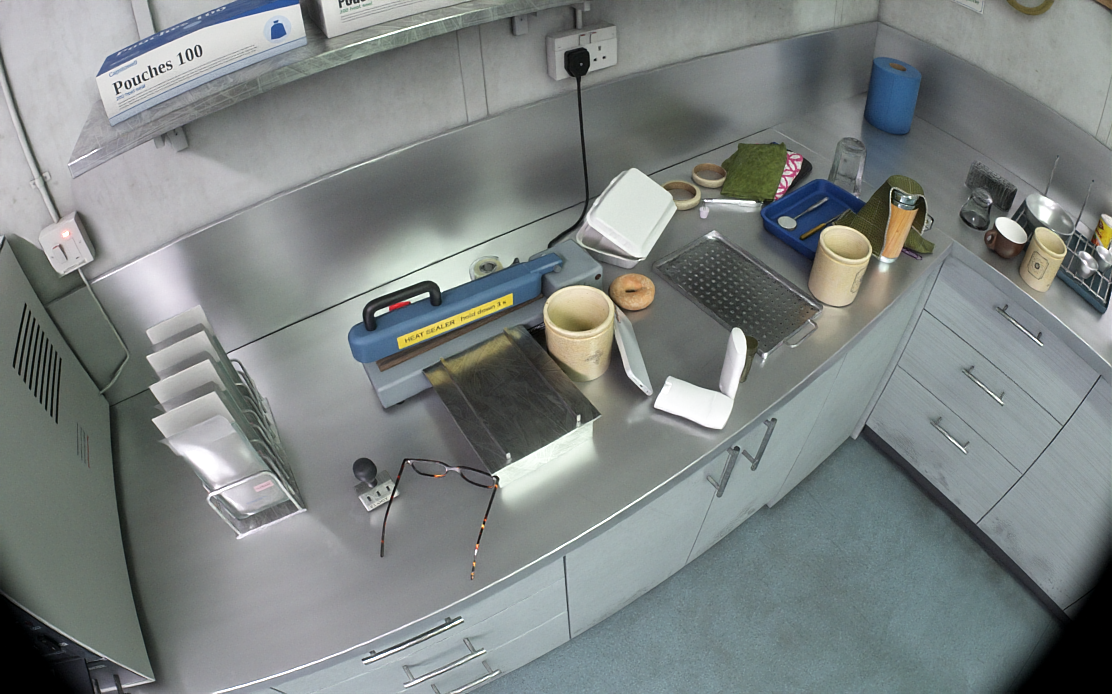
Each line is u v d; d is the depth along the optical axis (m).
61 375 0.719
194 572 0.669
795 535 1.533
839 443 1.732
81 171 0.511
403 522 0.765
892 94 1.502
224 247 0.924
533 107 1.138
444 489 0.808
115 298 0.832
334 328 1.074
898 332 1.409
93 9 0.596
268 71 0.604
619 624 1.384
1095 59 0.969
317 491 0.802
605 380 0.953
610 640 1.348
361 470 0.725
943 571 1.307
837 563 1.430
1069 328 0.901
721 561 1.505
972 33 1.359
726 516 1.331
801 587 1.394
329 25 0.663
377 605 0.661
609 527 0.779
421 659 0.858
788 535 1.537
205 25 0.581
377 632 0.629
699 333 1.018
